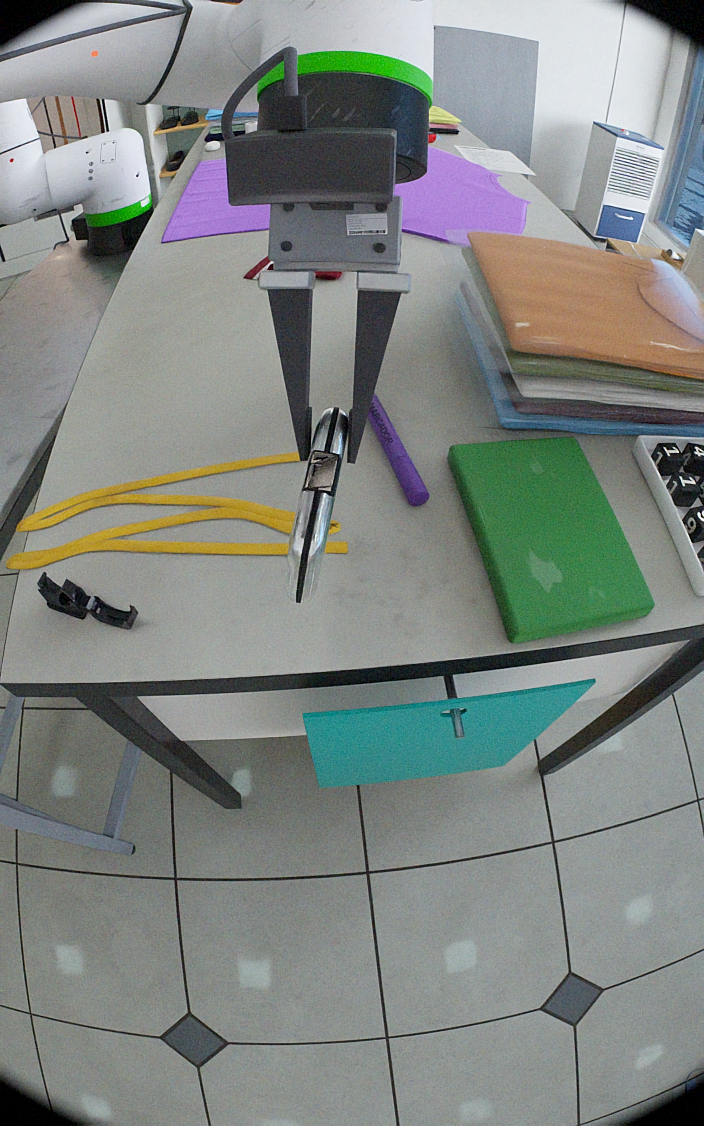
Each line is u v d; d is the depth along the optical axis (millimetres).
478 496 447
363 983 905
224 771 1153
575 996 860
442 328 606
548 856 1050
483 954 936
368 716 419
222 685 395
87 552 438
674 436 496
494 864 1047
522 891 1010
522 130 2312
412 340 591
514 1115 690
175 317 620
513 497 447
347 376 554
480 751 576
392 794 1135
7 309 805
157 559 435
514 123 2279
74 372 685
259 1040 820
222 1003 865
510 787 1139
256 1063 785
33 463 605
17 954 864
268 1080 761
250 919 978
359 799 1130
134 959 904
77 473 485
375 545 445
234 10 225
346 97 212
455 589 425
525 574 409
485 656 397
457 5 1687
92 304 785
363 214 268
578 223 2746
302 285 296
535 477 460
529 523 434
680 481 455
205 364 566
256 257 703
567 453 476
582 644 402
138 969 891
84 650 392
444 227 763
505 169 995
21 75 200
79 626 402
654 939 915
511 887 1017
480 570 434
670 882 989
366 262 287
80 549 438
